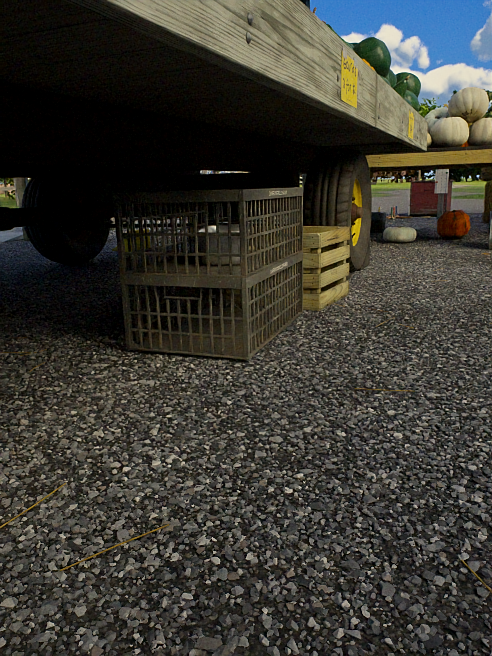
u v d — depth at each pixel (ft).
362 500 2.751
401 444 3.317
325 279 6.941
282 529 2.546
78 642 1.932
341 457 3.175
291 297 6.290
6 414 3.938
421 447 3.265
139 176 11.526
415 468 3.053
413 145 9.725
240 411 3.903
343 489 2.838
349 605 2.060
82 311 7.278
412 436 3.403
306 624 1.990
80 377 4.722
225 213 10.148
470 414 3.736
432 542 2.408
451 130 12.213
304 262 6.798
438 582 2.160
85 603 2.112
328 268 7.843
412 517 2.586
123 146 5.760
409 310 6.829
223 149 7.916
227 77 4.357
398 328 5.972
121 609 2.066
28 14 2.683
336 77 4.690
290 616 2.030
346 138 10.476
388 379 4.417
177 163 6.782
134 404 4.076
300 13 3.730
